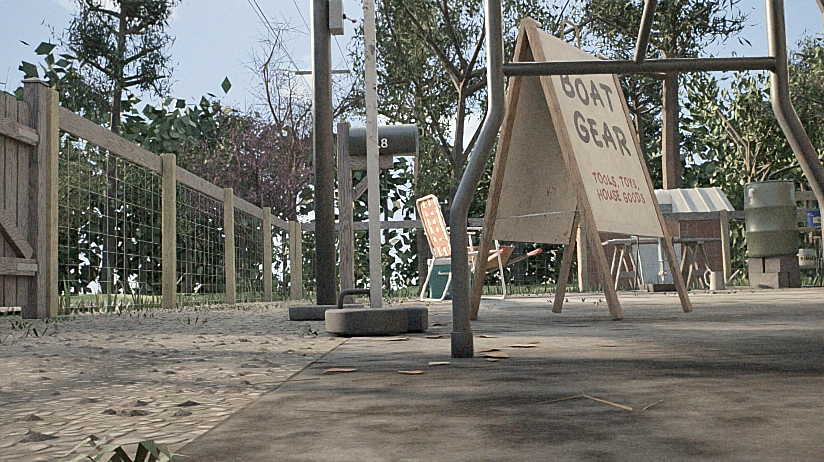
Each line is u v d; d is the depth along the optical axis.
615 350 1.095
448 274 7.343
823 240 1.070
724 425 0.498
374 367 0.947
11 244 4.027
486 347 1.220
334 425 0.540
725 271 12.894
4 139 4.030
